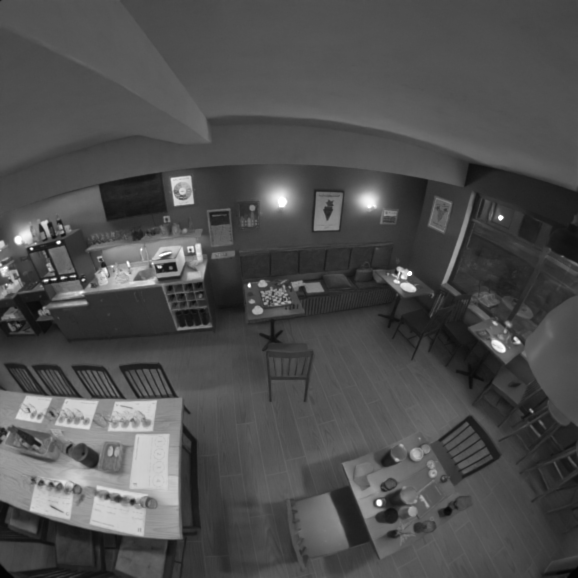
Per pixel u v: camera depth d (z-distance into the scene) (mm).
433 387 2243
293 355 1722
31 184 1245
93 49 130
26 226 1899
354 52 384
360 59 417
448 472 1091
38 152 850
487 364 2327
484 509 959
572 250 856
